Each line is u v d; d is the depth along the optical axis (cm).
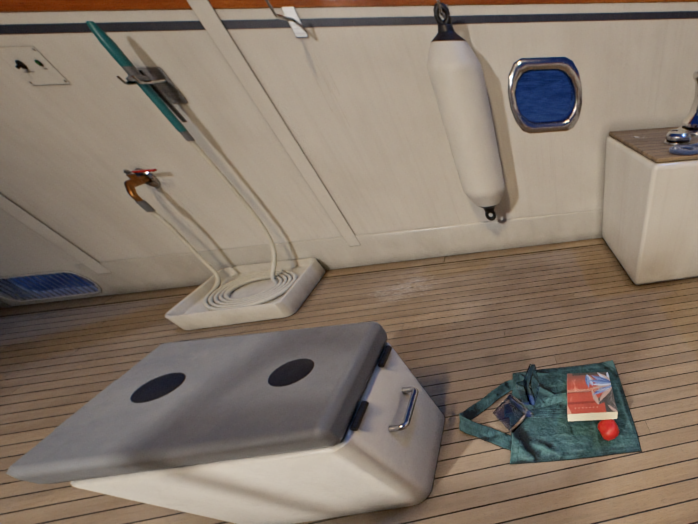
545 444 76.1
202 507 51.6
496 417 83.2
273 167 113.4
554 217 149.5
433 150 119.5
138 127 98.7
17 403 91.4
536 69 107.8
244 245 131.0
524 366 96.7
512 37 100.8
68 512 68.2
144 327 117.1
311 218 128.6
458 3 92.8
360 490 55.7
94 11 81.3
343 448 44.7
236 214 122.0
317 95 101.6
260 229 127.7
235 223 124.3
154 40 86.7
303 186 119.6
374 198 127.8
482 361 98.8
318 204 125.3
